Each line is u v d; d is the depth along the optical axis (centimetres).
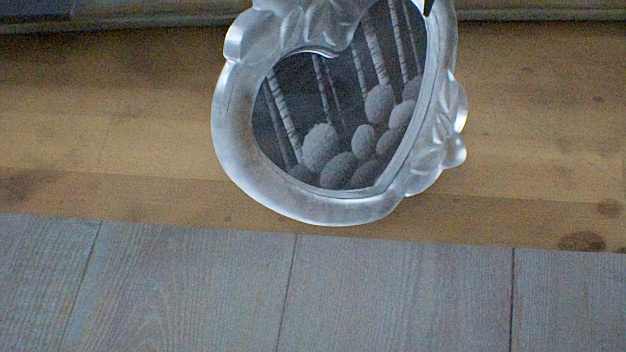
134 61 66.1
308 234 56.3
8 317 53.4
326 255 55.2
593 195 57.1
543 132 60.4
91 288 54.4
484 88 63.0
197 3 66.6
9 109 63.8
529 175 58.3
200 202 58.2
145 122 62.5
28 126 62.8
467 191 57.8
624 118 60.9
